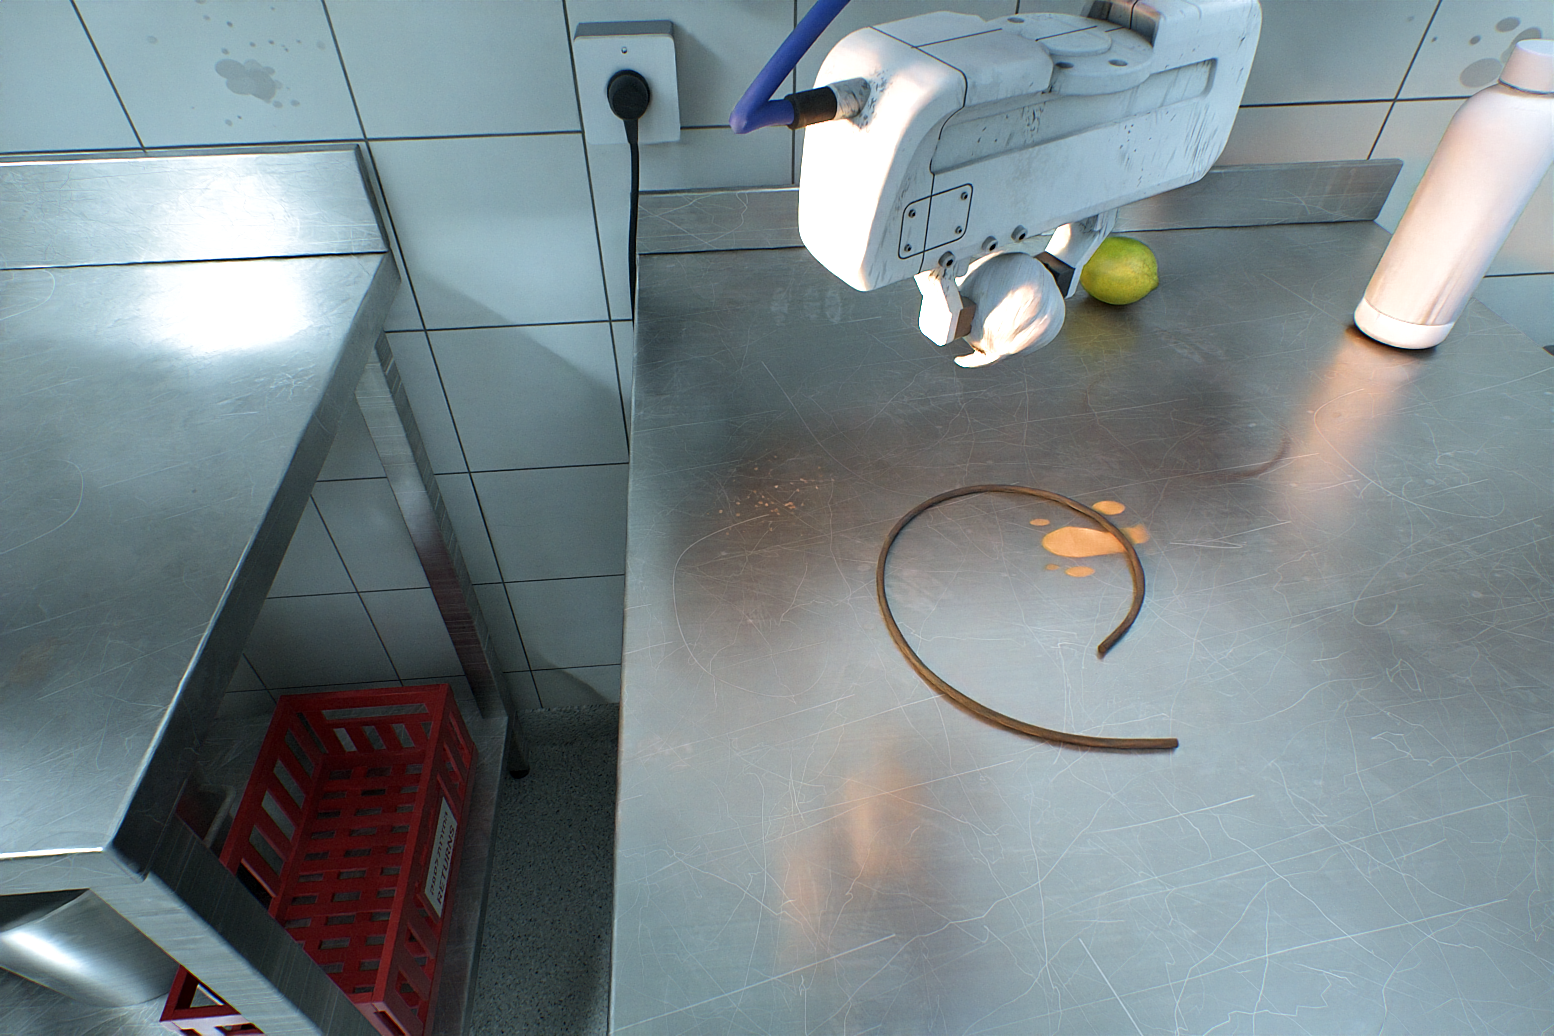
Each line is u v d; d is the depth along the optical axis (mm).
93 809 446
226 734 1327
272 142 820
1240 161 911
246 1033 931
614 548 1216
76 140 805
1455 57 858
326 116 809
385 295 864
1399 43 844
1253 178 871
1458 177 649
